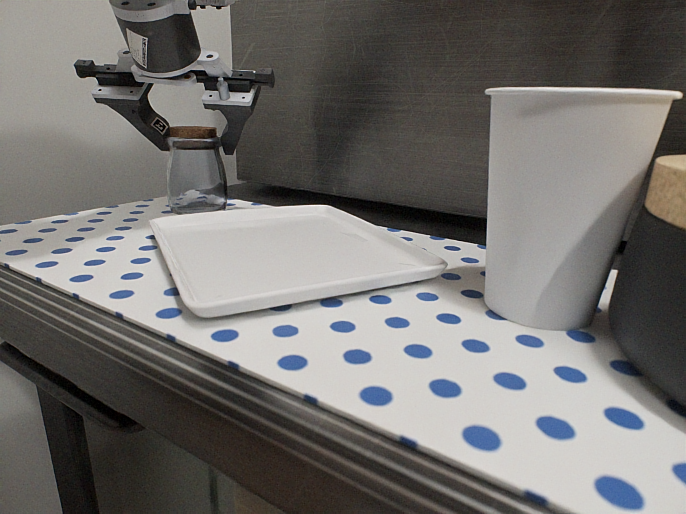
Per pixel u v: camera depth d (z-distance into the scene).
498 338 0.235
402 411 0.177
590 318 0.249
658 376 0.181
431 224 0.465
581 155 0.208
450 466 0.155
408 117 0.456
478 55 0.407
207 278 0.280
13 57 0.477
